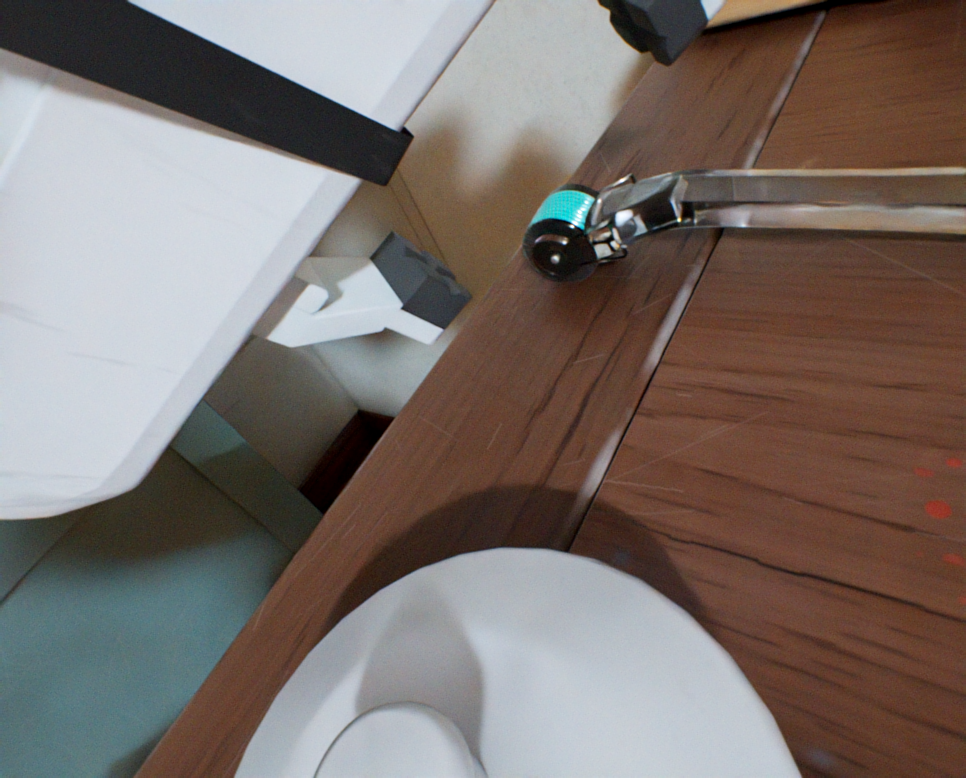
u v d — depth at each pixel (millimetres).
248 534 740
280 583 130
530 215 636
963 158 138
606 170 197
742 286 137
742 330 129
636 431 121
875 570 88
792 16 221
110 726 639
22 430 90
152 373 95
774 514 99
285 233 90
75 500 103
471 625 75
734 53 219
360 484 142
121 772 656
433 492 131
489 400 144
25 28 53
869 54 184
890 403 104
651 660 67
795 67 196
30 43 54
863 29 195
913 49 176
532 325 157
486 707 66
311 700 78
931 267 121
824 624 86
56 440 94
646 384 130
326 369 1228
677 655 68
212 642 721
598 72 483
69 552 585
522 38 493
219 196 81
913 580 85
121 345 89
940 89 158
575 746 61
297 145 79
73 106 67
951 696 75
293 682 86
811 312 125
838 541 92
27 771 583
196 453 667
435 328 135
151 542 647
